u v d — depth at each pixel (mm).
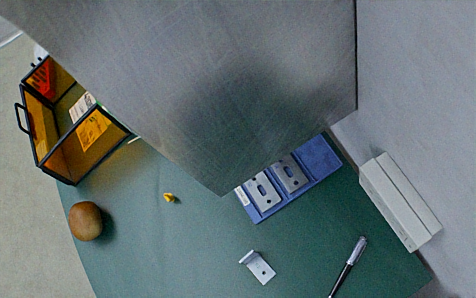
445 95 268
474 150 276
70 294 1444
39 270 1486
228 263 670
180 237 689
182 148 333
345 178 702
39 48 852
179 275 668
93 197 725
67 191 735
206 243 683
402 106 354
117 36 189
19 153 1707
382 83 364
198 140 339
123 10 176
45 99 768
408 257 654
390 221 506
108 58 197
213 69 273
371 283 645
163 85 252
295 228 682
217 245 681
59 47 161
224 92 305
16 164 1686
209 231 689
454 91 253
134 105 248
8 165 1690
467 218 367
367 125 498
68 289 1452
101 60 194
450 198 380
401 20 257
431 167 379
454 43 217
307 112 424
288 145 466
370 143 538
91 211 656
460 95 248
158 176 728
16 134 1751
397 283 642
